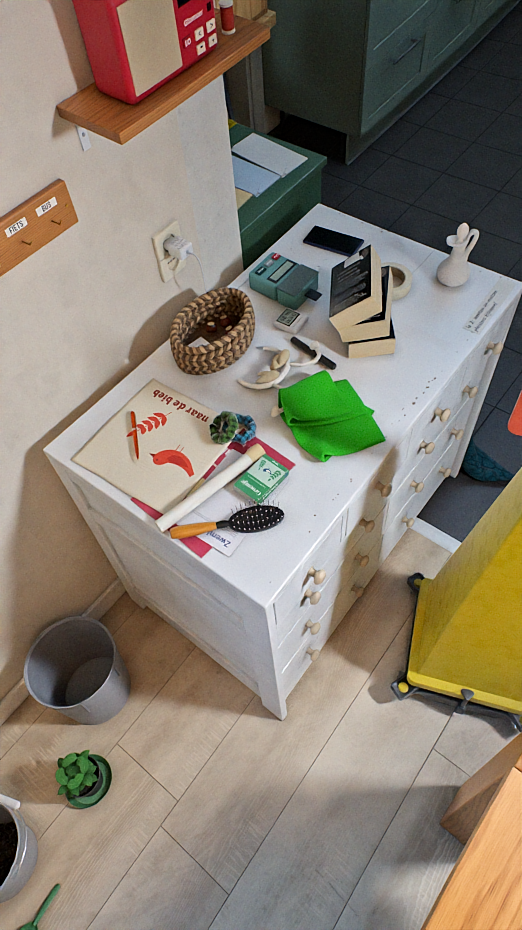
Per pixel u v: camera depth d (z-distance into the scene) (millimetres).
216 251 1629
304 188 1879
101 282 1366
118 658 1762
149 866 1675
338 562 1542
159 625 2022
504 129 3397
